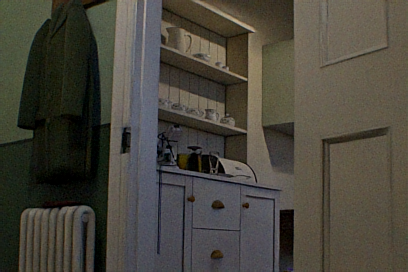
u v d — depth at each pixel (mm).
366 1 1644
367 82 1609
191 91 3669
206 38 3812
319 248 1710
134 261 2400
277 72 4309
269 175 4414
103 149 2516
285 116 4235
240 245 3294
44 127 2622
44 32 2652
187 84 3642
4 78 3072
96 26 2625
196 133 3690
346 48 1695
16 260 2854
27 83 2638
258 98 4345
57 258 2407
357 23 1666
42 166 2616
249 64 3867
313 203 1743
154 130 2529
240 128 3849
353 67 1653
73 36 2465
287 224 4195
